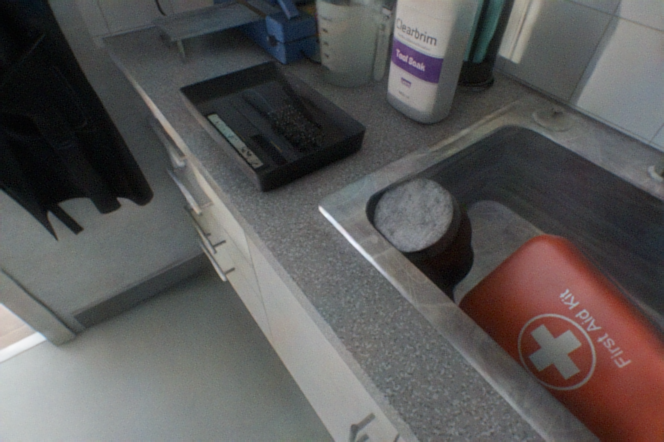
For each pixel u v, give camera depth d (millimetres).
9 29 707
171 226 1312
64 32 815
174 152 764
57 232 1079
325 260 459
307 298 424
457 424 341
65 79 770
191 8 933
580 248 476
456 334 394
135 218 1206
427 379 367
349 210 512
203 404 1201
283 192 536
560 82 700
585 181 618
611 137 636
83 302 1285
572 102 698
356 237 479
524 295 481
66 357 1292
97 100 801
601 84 647
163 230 1302
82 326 1348
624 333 396
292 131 612
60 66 750
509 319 492
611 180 586
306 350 768
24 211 991
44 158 932
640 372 381
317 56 819
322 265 454
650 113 609
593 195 617
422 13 543
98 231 1155
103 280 1279
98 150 912
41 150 910
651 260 586
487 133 639
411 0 548
